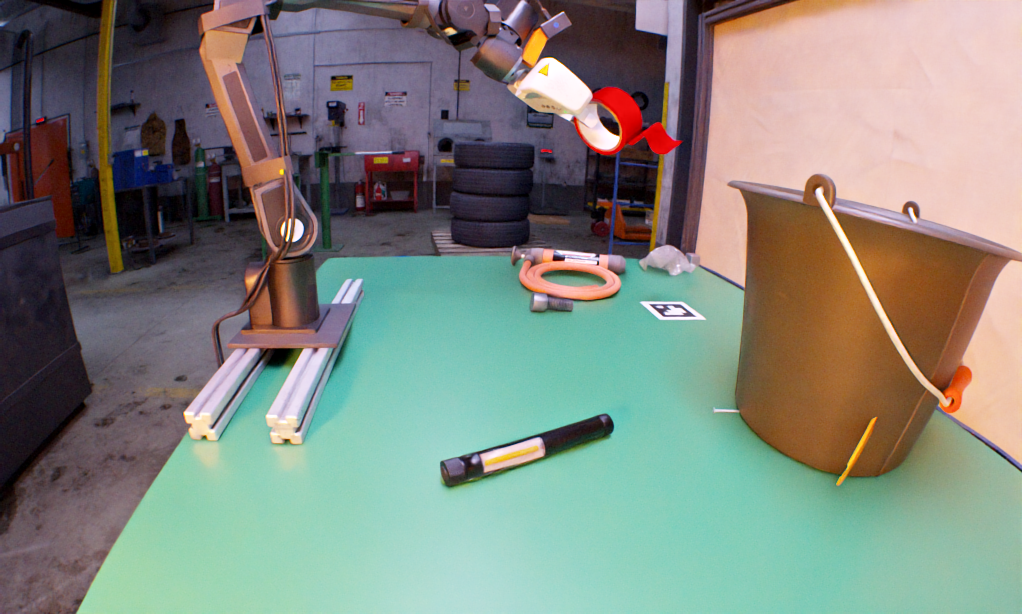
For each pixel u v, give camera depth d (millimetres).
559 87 535
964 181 391
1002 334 347
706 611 235
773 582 249
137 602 192
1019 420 316
